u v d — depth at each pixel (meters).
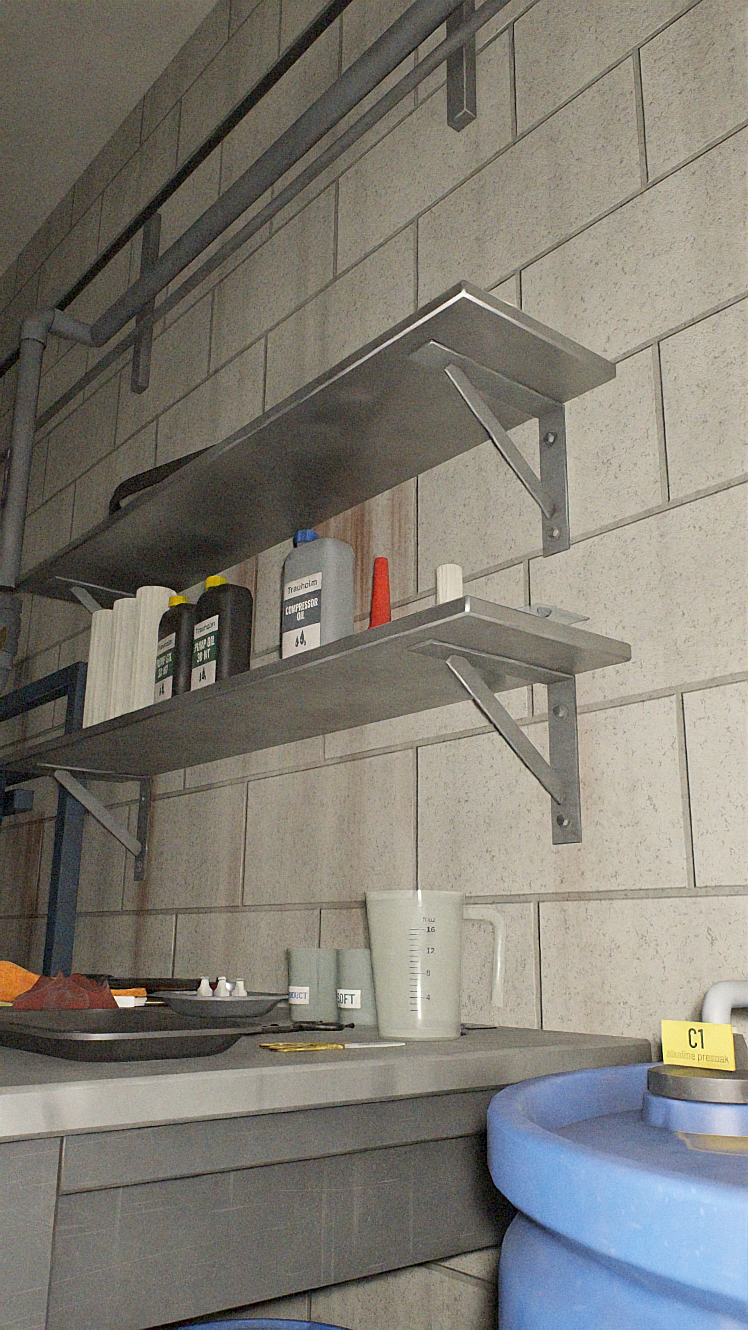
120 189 2.607
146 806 1.911
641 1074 0.608
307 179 1.761
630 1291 0.335
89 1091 0.637
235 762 1.710
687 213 1.174
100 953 1.960
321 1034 0.995
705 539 1.078
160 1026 0.905
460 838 1.277
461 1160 0.907
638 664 1.116
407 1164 0.870
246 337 1.944
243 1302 0.754
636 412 1.180
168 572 1.856
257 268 1.959
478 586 1.332
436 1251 0.872
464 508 1.380
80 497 2.448
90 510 2.386
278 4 2.091
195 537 1.695
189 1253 0.735
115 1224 0.706
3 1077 0.652
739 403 1.075
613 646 1.102
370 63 1.619
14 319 3.113
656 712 1.087
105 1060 0.736
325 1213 0.811
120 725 1.492
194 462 1.458
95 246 2.675
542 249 1.351
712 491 1.082
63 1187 0.650
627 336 1.211
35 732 2.406
